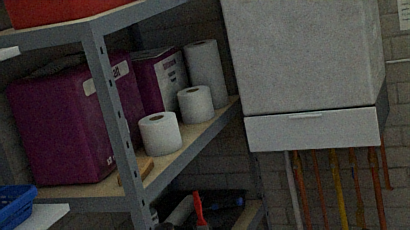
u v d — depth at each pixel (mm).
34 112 1455
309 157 2039
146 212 1364
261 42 1642
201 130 1719
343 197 2041
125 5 1471
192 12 2025
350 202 2037
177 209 2076
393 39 1788
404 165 1913
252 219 2001
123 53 1630
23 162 1576
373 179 1900
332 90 1608
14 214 1239
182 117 1829
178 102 1825
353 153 1900
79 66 1481
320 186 1989
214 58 1871
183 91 1837
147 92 1776
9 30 1480
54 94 1413
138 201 1337
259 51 1654
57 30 1261
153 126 1549
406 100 1836
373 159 1868
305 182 2080
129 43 2114
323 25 1555
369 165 1884
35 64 1651
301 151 2043
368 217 2030
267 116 1716
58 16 1368
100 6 1394
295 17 1578
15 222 1246
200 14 2015
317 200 2086
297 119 1680
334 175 1948
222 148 2171
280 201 2150
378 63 1690
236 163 2169
